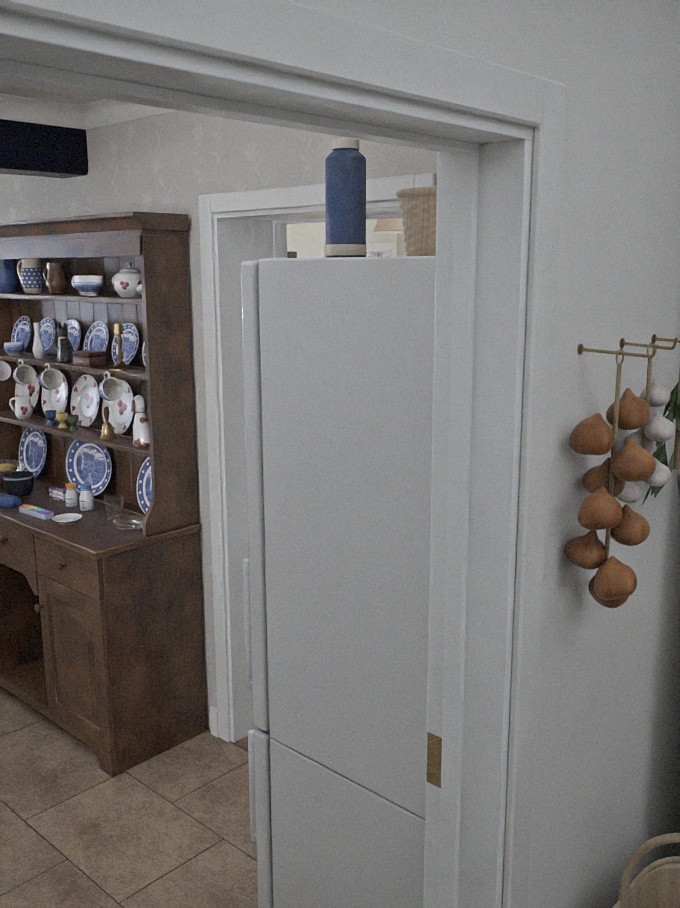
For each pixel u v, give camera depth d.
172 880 2.635
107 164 3.371
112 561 3.039
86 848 2.782
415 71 0.976
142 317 3.313
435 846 1.517
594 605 1.560
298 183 2.689
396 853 1.840
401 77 0.960
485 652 1.374
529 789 1.438
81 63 0.745
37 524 3.282
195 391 3.214
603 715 1.660
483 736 1.403
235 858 2.732
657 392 1.476
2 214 4.006
